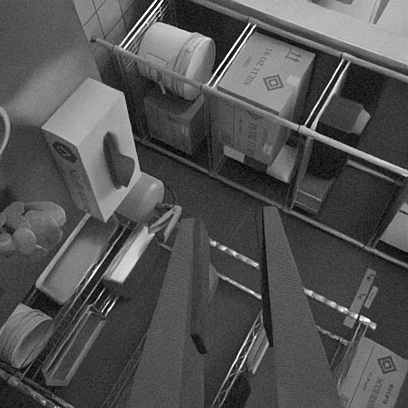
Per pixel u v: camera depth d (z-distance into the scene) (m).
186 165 2.890
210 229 2.710
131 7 2.479
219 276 2.544
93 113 0.801
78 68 0.808
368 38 2.194
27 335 2.347
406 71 2.154
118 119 0.844
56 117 0.797
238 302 2.530
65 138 0.778
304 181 2.521
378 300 2.507
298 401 0.085
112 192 0.944
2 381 2.419
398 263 2.539
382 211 2.714
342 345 2.421
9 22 0.644
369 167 2.833
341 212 2.721
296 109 2.421
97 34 2.327
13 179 0.784
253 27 2.298
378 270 2.573
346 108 2.131
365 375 2.003
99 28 2.322
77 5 2.124
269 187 2.806
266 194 2.787
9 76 0.683
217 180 2.839
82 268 2.551
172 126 2.694
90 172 0.838
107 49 2.447
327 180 2.521
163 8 2.638
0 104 0.690
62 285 2.514
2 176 0.758
